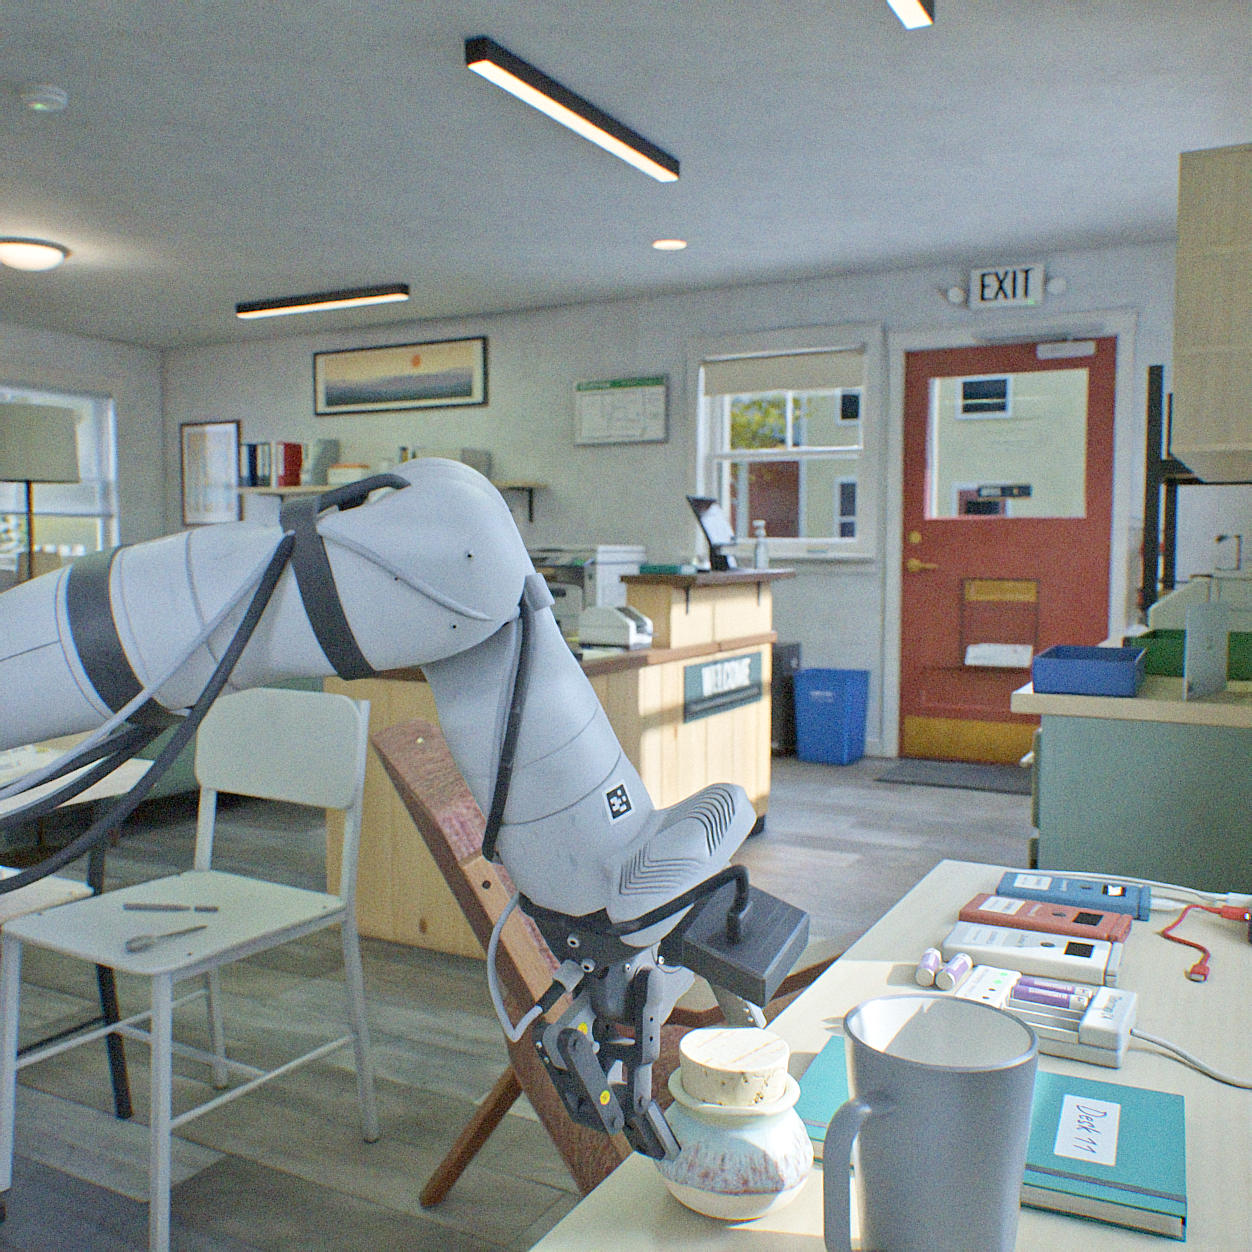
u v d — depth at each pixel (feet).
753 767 14.362
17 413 12.673
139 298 21.959
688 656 12.488
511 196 15.476
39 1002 9.224
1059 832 5.647
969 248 18.147
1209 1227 1.929
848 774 18.421
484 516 1.530
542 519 22.950
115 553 1.578
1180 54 10.962
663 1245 1.877
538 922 1.826
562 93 11.717
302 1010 9.066
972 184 14.926
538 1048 1.812
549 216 16.417
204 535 1.581
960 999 1.866
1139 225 16.825
